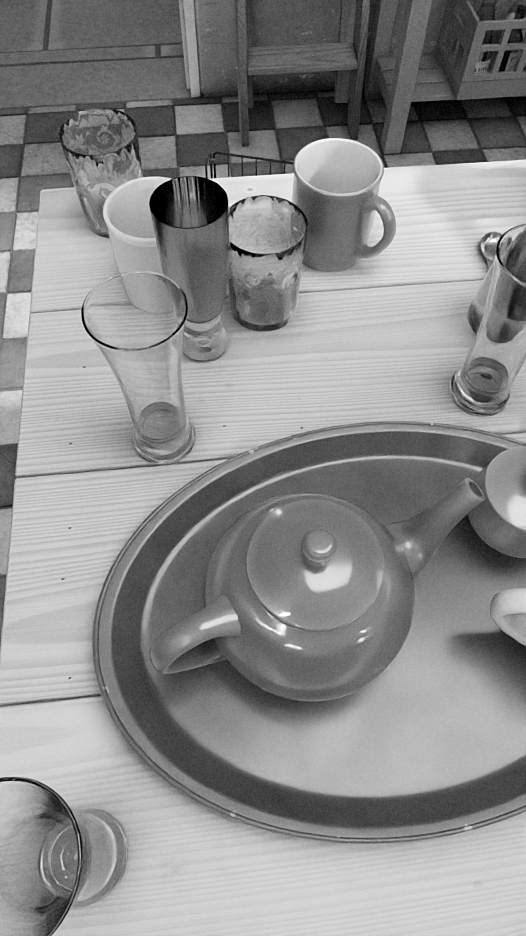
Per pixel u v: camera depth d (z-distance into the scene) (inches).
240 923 15.23
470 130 80.39
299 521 15.28
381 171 23.05
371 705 17.62
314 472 21.14
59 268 25.60
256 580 14.77
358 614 14.45
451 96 74.77
